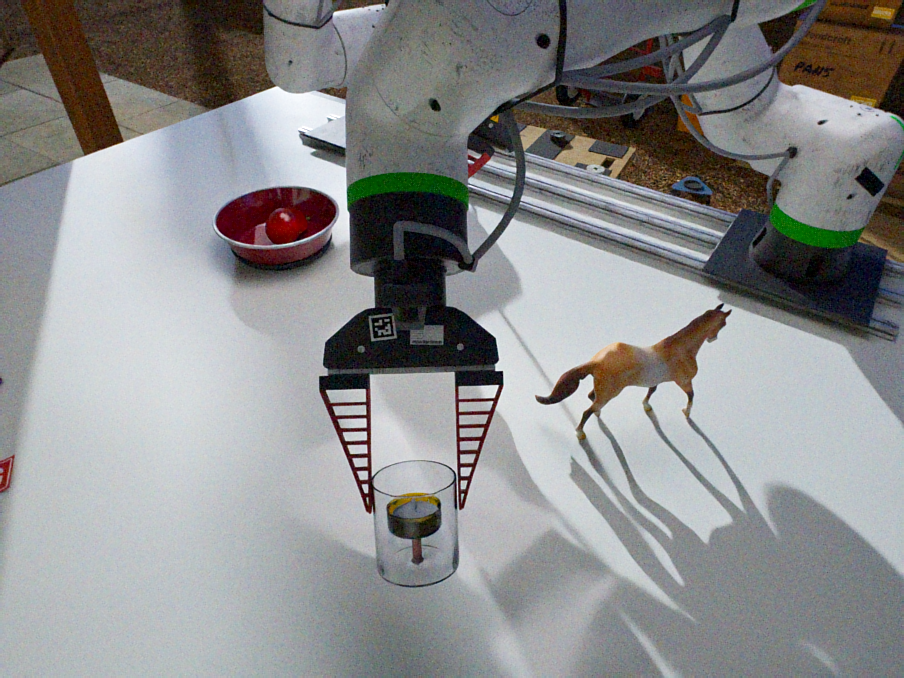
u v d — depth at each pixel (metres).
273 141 1.384
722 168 3.040
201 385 0.799
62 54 1.747
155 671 0.535
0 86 3.675
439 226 0.468
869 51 2.572
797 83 2.785
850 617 0.585
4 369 0.813
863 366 0.856
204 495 0.672
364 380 0.490
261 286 0.966
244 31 4.679
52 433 0.733
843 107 0.855
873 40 2.546
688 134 3.364
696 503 0.679
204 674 0.534
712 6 0.466
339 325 0.898
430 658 0.549
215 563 0.612
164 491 0.675
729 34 0.793
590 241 1.090
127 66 4.009
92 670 0.535
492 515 0.661
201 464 0.704
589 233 1.096
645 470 0.712
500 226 0.473
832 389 0.820
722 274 0.975
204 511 0.657
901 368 0.855
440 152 0.471
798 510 0.675
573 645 0.560
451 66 0.365
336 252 1.045
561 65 0.395
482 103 0.402
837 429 0.766
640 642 0.563
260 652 0.549
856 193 0.860
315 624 0.569
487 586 0.601
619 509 0.671
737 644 0.564
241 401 0.779
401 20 0.369
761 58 0.849
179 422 0.751
